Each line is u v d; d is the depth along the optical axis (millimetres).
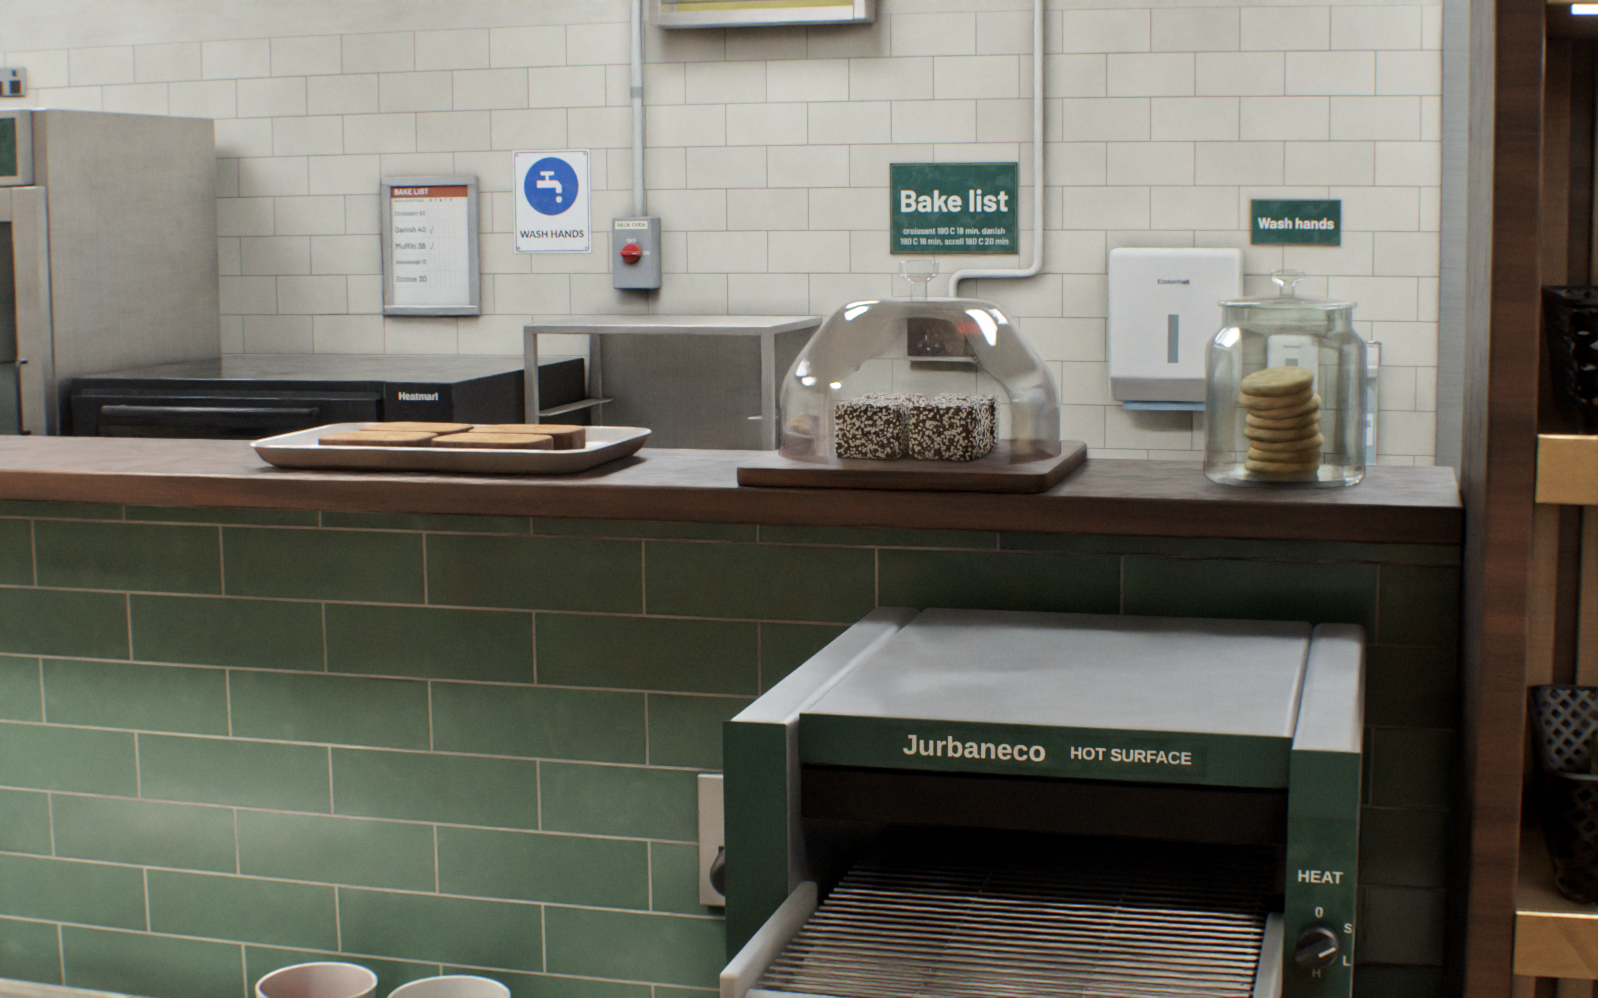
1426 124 4711
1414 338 4779
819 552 1780
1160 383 4811
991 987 1201
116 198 4967
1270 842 1278
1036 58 4884
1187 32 4816
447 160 5299
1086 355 4969
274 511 1901
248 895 1960
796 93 5059
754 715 1332
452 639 1873
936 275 5032
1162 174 4872
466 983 1868
